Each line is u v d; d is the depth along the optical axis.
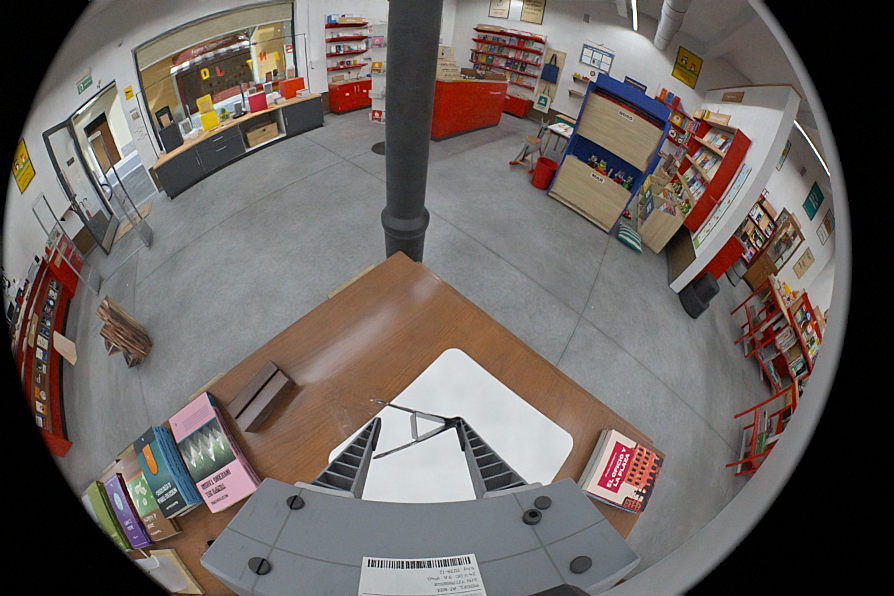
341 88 3.553
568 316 1.505
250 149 2.763
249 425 0.273
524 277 1.708
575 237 2.080
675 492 0.472
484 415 0.362
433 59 0.588
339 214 2.006
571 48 3.145
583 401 0.374
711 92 1.383
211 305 1.295
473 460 0.098
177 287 1.323
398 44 0.529
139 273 1.307
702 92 1.644
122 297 1.085
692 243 1.566
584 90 3.576
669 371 1.162
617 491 0.208
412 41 0.517
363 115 3.941
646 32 1.785
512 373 0.420
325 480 0.079
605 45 2.607
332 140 3.090
